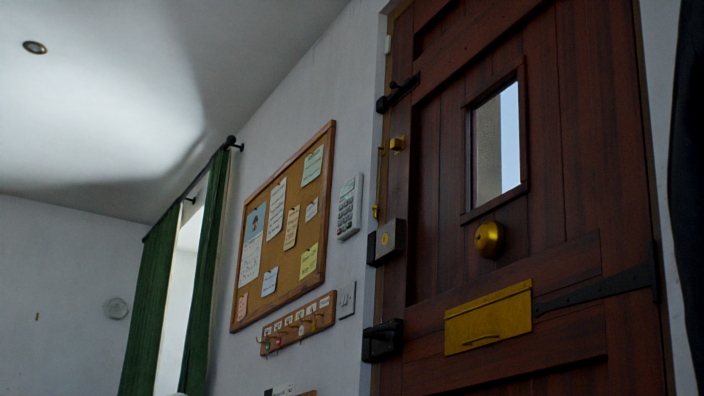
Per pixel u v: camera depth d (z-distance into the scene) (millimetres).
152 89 3320
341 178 2439
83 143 3826
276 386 2542
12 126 3706
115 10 2828
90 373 4390
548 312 1493
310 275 2459
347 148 2449
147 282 4275
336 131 2560
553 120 1645
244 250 3107
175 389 4302
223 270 3357
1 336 4246
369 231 2199
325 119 2672
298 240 2617
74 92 3381
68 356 4366
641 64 1415
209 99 3368
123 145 3821
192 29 2907
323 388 2227
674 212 1118
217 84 3252
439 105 2096
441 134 2053
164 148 3824
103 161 4001
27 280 4393
